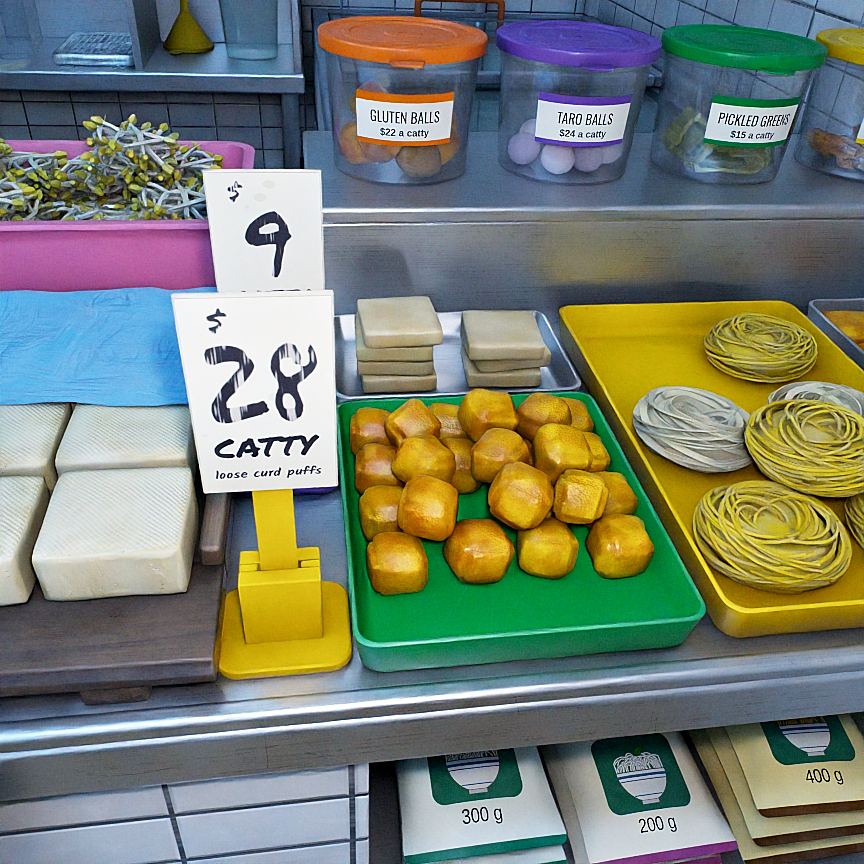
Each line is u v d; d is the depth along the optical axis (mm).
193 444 477
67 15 1653
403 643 397
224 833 473
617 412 569
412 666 412
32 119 1772
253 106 1821
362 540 489
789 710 444
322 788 460
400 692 395
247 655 416
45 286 650
